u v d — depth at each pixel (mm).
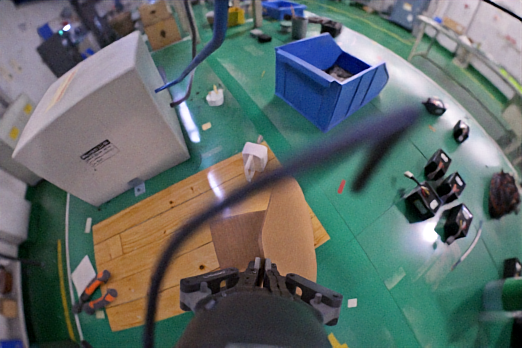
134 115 255
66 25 2279
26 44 1313
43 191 1349
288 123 446
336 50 507
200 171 390
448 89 1756
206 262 291
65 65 2200
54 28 2078
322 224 313
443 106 411
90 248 305
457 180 280
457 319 154
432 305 191
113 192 356
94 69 231
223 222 275
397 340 175
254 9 758
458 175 285
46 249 991
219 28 85
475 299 159
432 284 214
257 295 69
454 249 235
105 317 225
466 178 311
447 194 273
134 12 3696
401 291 224
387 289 232
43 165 201
